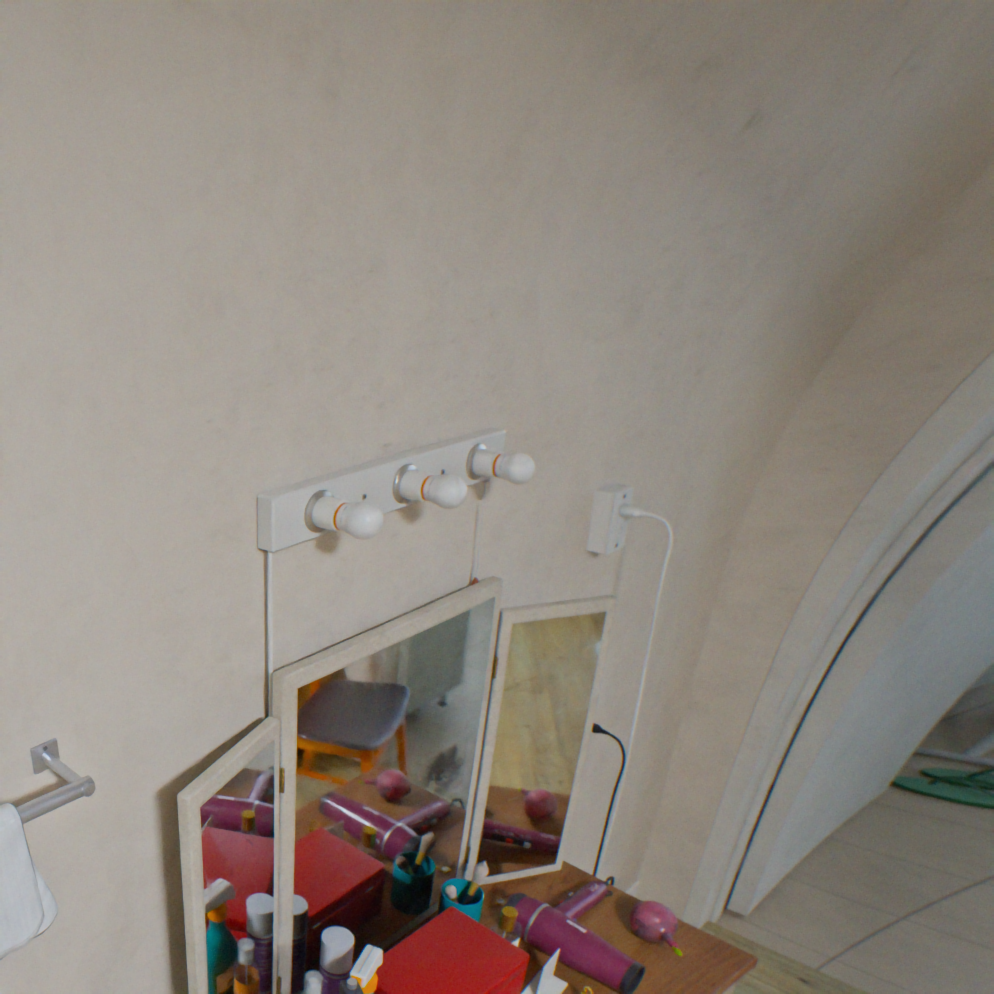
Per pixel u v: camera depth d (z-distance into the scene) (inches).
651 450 60.31
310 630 44.34
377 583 46.18
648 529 64.49
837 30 50.37
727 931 90.91
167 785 42.25
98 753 38.85
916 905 95.03
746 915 92.25
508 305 44.78
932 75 56.67
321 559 42.90
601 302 49.90
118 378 32.63
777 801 85.77
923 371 66.91
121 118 28.92
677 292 54.18
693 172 49.64
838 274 63.38
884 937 91.02
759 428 68.86
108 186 29.62
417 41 35.08
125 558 35.83
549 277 46.08
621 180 46.44
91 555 34.78
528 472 42.77
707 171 50.29
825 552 71.84
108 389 32.55
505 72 38.58
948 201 64.99
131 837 42.06
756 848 88.82
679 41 44.28
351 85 33.91
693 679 82.56
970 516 72.07
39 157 27.85
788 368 66.67
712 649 80.19
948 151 61.73
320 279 36.59
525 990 52.07
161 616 38.13
